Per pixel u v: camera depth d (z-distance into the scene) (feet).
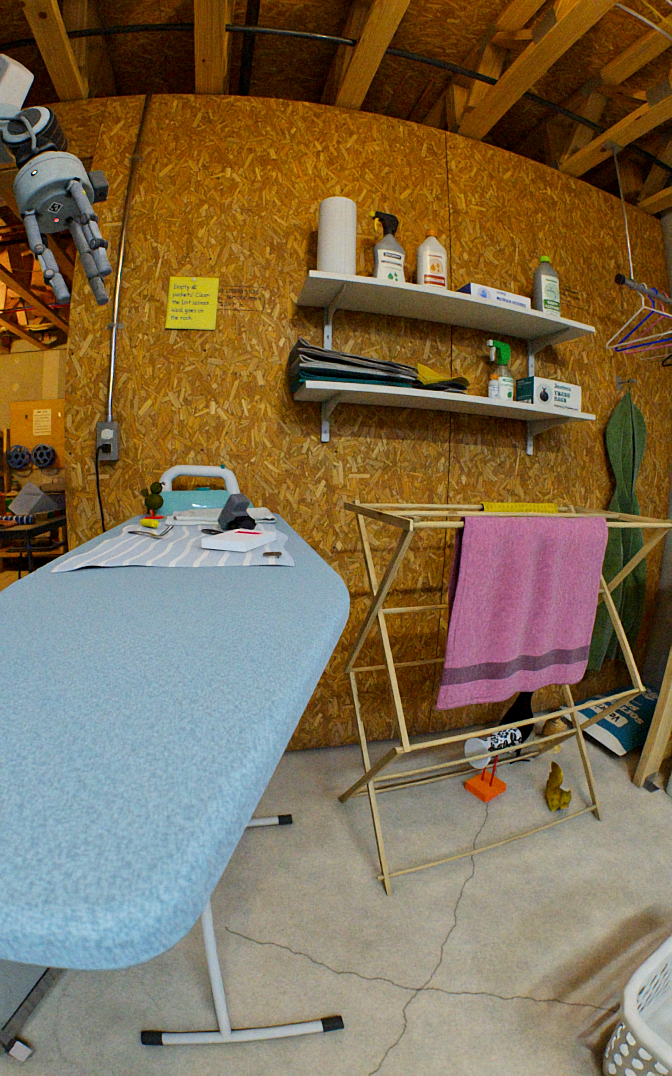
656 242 5.001
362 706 5.094
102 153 3.300
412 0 2.699
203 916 2.038
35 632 0.947
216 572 1.640
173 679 0.787
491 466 4.935
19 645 0.863
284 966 2.325
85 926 0.286
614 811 3.708
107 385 3.852
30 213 1.265
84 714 0.634
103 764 0.519
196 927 2.579
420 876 3.188
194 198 3.663
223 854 0.441
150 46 3.191
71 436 3.853
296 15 2.983
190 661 0.870
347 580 4.770
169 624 1.074
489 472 4.942
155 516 3.470
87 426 3.876
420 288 3.610
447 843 3.561
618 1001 1.753
